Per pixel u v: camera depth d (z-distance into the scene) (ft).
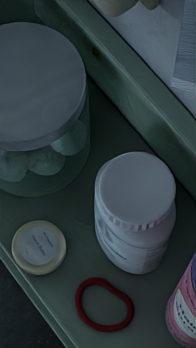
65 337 2.344
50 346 5.430
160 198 1.309
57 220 1.689
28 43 1.442
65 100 1.399
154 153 1.716
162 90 1.371
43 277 1.654
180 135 1.344
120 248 1.458
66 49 1.429
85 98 1.443
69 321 1.620
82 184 1.709
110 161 1.339
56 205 1.700
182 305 1.309
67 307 1.630
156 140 1.485
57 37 1.438
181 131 1.344
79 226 1.681
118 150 1.724
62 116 1.388
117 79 1.454
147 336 1.594
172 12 1.142
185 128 1.345
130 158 1.336
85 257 1.658
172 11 1.140
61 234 1.625
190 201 1.672
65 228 1.682
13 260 1.674
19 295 5.563
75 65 1.417
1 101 1.411
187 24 0.612
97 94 1.771
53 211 1.697
